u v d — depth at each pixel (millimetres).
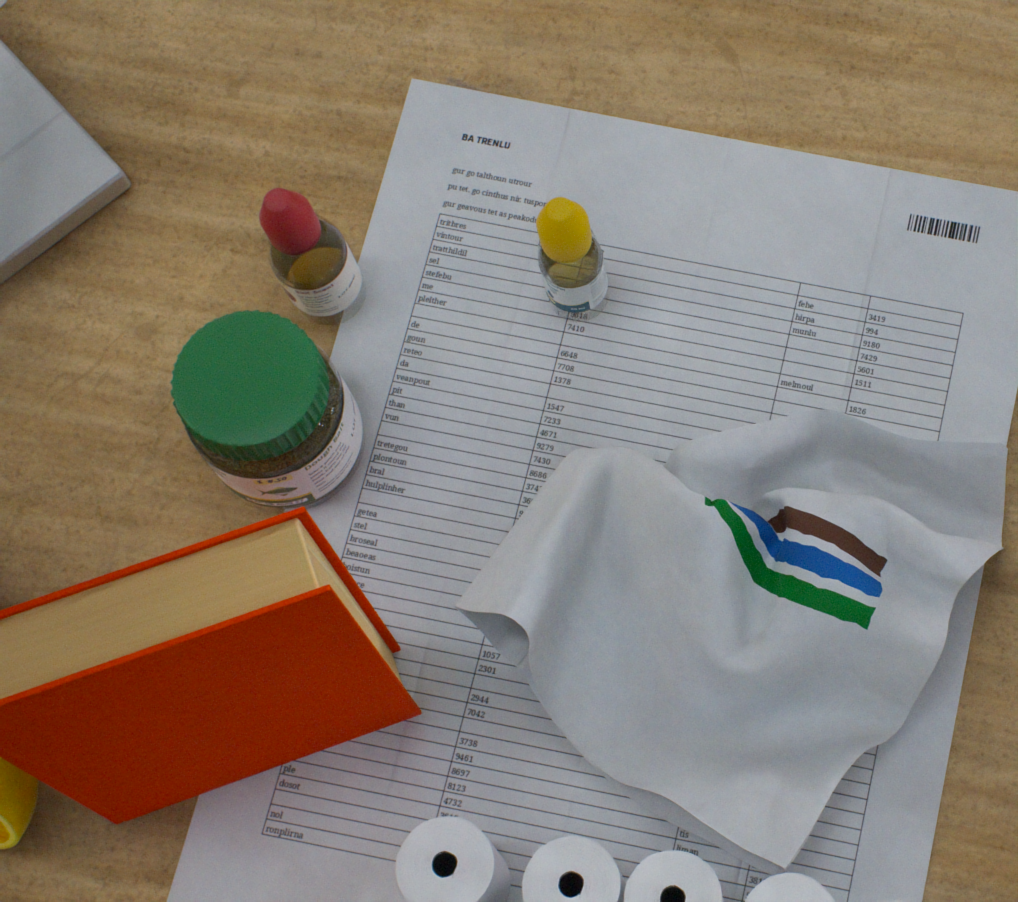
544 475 1016
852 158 1069
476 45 1090
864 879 955
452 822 906
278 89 1082
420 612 995
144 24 1093
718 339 1038
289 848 961
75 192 1046
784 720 969
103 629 783
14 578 1001
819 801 934
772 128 1075
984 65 1085
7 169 1050
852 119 1076
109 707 816
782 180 1065
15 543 1007
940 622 943
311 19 1094
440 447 1021
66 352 1037
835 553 934
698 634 939
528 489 1014
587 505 970
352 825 964
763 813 942
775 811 941
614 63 1086
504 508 1011
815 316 1042
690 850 960
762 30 1092
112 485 1016
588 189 1063
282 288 1047
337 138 1073
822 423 1004
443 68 1085
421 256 1052
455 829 905
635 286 1047
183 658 795
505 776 970
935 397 1028
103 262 1052
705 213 1059
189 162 1069
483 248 1053
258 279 1049
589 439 1022
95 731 835
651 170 1067
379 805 966
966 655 988
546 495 984
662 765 968
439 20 1094
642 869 900
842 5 1097
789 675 942
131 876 958
